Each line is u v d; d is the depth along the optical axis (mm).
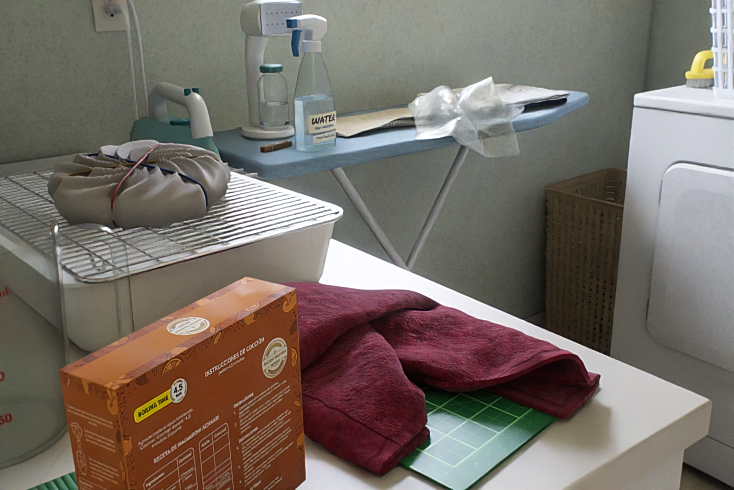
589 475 491
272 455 448
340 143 1543
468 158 2269
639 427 540
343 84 1931
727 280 1728
